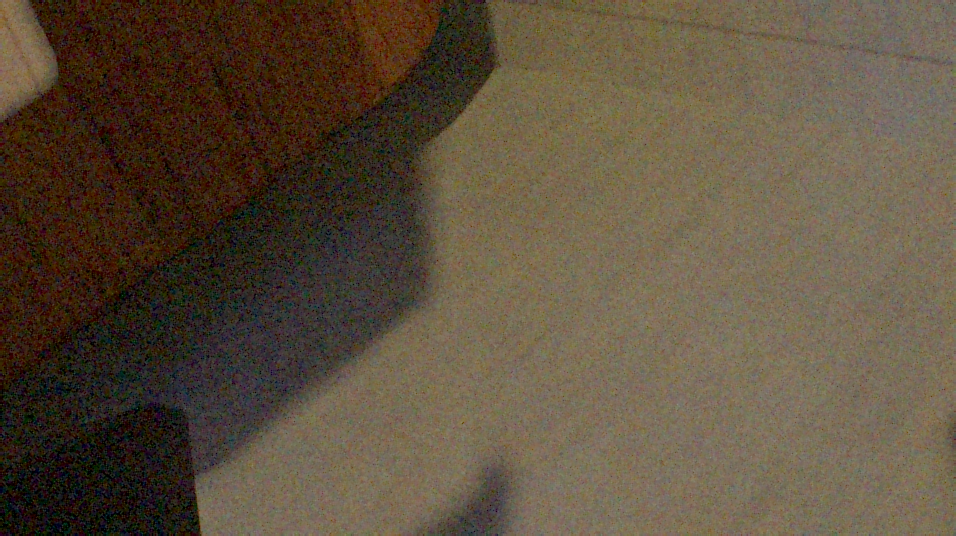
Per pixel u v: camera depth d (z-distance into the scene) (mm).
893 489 204
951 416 211
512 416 250
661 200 288
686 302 258
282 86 280
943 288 235
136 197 265
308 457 261
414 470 247
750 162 288
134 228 266
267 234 336
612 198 295
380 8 290
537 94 345
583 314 266
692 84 313
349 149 356
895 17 256
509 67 362
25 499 75
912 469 205
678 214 282
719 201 280
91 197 259
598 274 275
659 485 223
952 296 233
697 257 268
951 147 266
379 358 278
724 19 292
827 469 212
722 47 298
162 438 95
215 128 272
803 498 209
